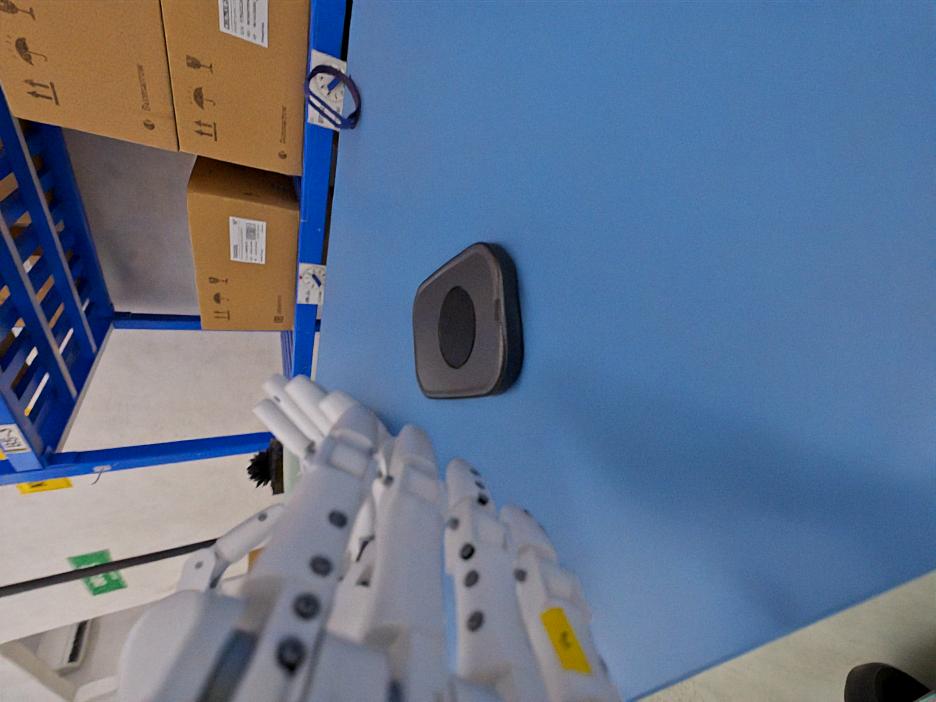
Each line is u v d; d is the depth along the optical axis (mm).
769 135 98
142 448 1031
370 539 143
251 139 676
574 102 159
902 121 78
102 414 1672
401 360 356
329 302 716
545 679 72
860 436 84
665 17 123
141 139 622
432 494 91
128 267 1341
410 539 72
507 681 60
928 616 525
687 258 118
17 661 2683
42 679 2983
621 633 141
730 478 108
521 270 192
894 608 554
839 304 87
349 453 84
